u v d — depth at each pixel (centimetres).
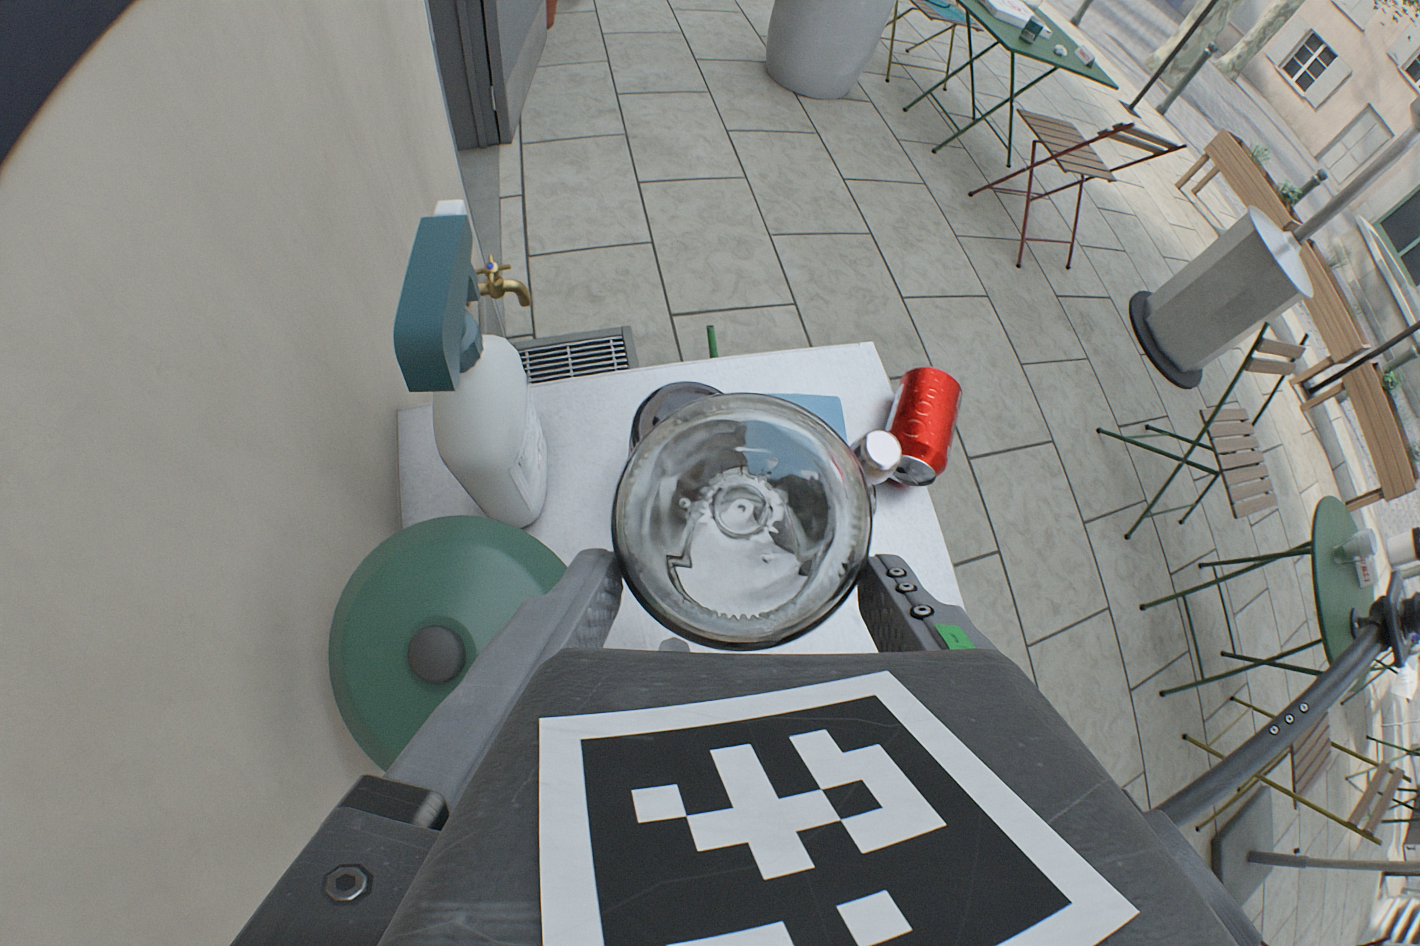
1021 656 143.9
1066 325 193.7
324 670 25.6
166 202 14.4
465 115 160.8
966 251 196.3
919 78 245.1
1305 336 110.0
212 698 15.4
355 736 22.3
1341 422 242.9
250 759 16.6
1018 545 155.9
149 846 9.0
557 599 11.1
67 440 9.7
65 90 6.7
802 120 208.7
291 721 20.8
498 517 42.1
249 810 15.2
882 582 12.5
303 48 25.0
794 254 178.9
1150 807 132.6
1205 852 128.1
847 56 191.5
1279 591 174.1
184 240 16.1
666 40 219.4
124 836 8.2
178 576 15.1
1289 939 112.9
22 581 7.2
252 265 22.5
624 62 207.6
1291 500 196.2
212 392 18.9
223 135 17.9
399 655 22.1
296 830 17.8
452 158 85.0
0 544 6.5
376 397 42.4
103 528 11.2
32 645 7.1
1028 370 180.6
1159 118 331.6
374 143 42.8
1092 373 187.6
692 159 188.4
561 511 47.0
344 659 22.3
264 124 22.0
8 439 7.1
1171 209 262.1
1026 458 167.3
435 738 6.5
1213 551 172.0
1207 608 162.2
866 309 175.7
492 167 173.5
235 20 16.1
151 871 8.6
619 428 50.5
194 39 13.2
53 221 8.1
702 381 53.5
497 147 177.5
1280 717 23.9
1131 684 146.6
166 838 10.0
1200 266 168.5
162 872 9.0
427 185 65.7
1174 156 303.5
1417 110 51.8
